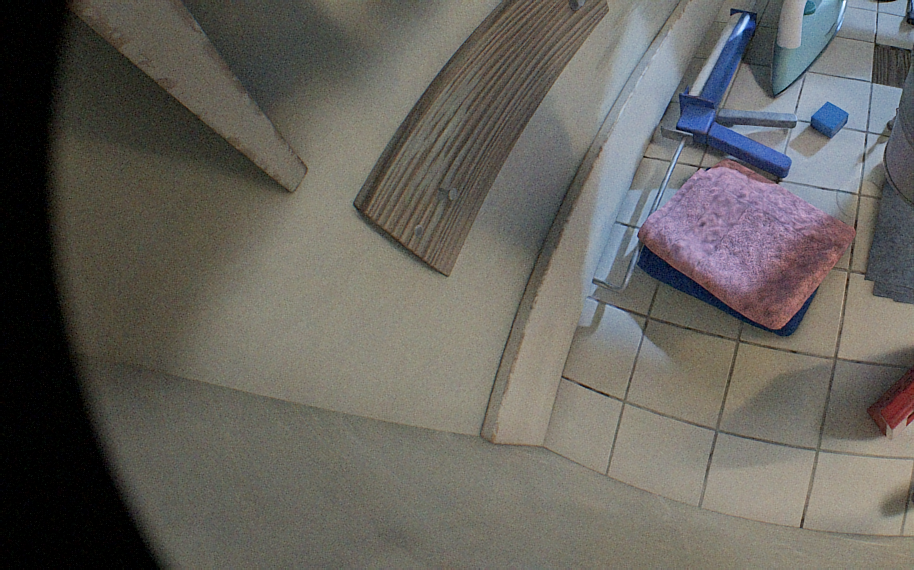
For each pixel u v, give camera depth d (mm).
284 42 90
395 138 181
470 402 261
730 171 564
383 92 169
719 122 610
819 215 534
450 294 251
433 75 213
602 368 422
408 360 195
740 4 822
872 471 370
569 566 120
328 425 100
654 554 176
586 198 447
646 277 494
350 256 150
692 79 690
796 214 524
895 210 554
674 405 407
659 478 353
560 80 384
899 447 386
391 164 171
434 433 200
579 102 430
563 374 411
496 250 315
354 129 150
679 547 203
